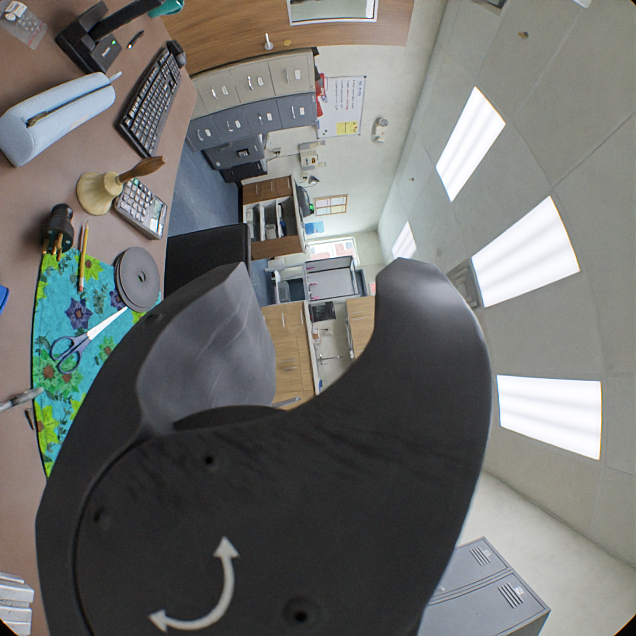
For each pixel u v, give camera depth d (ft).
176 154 1.802
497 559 1.930
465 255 7.355
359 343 10.247
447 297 0.180
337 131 8.807
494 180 4.969
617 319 2.225
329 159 10.572
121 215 1.143
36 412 0.502
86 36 0.404
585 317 2.985
